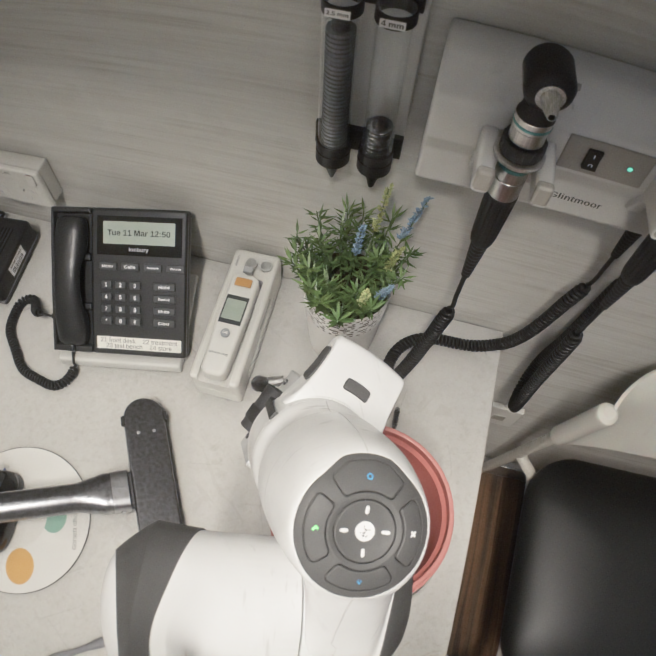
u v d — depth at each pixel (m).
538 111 0.370
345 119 0.519
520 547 0.974
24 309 0.836
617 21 0.395
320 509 0.273
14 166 0.741
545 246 0.656
